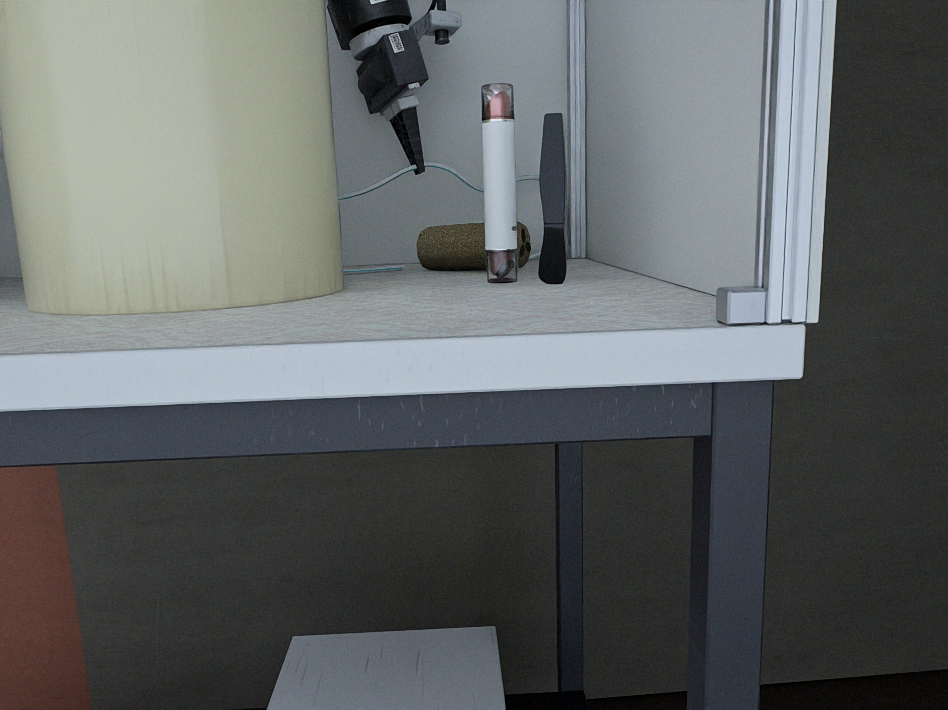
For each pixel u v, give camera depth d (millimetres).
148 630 1248
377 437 381
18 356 357
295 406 376
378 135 918
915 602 1360
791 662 1362
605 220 818
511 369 367
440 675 857
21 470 1179
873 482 1307
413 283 664
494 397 380
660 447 1261
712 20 478
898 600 1356
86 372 359
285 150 531
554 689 1332
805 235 360
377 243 943
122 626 1242
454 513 1253
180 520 1216
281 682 853
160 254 495
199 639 1258
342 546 1248
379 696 823
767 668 1360
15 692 1249
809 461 1289
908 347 1264
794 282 365
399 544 1255
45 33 470
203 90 487
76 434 375
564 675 1024
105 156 480
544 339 365
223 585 1243
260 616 1259
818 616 1349
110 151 480
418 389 367
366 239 942
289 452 381
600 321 398
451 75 908
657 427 386
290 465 1214
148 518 1211
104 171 482
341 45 830
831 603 1346
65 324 461
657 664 1340
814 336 1246
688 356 369
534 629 1306
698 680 428
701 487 410
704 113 499
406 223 940
